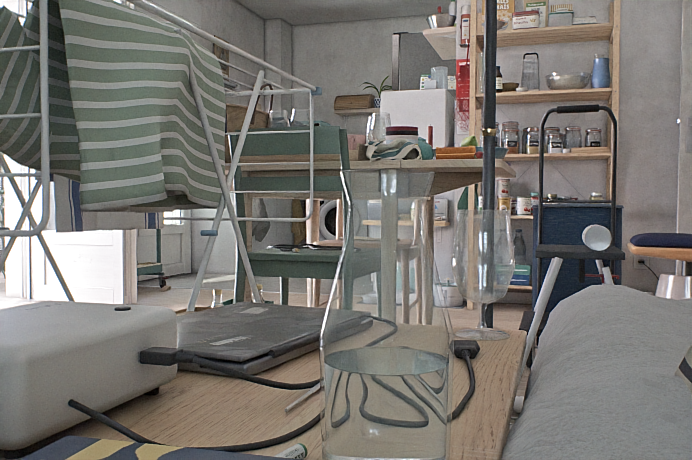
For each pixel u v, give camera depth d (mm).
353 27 7497
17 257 4350
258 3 6862
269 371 689
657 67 3914
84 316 553
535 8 3919
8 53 970
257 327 812
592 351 683
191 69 1236
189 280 5401
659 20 3902
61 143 1092
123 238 3976
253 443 467
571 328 837
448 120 4465
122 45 1077
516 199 4075
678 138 3893
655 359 624
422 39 5384
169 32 1176
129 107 1072
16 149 1024
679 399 493
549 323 1055
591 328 792
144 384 562
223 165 1431
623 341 688
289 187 1999
